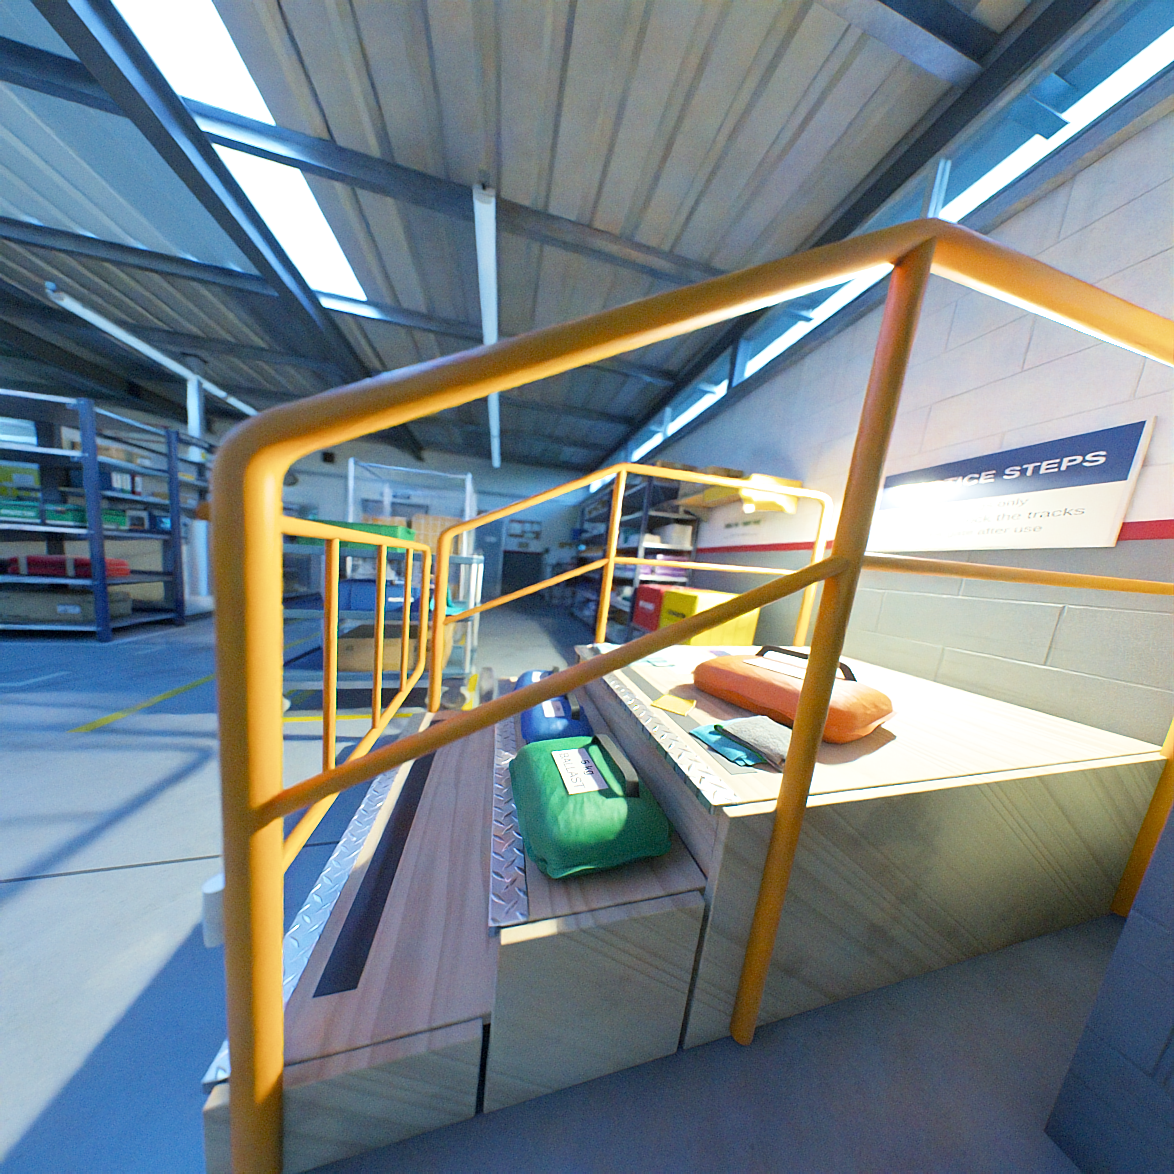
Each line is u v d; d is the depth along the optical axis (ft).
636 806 1.790
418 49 4.429
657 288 7.816
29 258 8.210
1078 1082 1.434
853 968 1.909
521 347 0.936
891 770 1.959
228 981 1.036
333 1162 1.311
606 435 16.834
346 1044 1.326
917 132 4.744
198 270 8.089
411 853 2.190
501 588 22.457
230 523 0.847
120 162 5.946
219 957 1.931
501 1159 1.343
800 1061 1.675
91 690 5.057
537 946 1.373
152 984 1.795
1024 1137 1.488
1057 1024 1.890
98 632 7.196
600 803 1.779
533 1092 1.494
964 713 2.956
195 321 10.160
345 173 5.540
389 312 9.098
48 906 2.130
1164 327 1.548
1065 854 2.267
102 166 6.031
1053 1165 1.420
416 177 5.842
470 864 2.141
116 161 5.934
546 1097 1.507
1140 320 1.509
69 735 3.914
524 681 3.743
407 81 4.672
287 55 4.565
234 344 11.182
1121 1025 1.351
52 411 7.088
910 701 3.171
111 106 4.880
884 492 4.516
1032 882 2.224
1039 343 3.323
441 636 4.078
